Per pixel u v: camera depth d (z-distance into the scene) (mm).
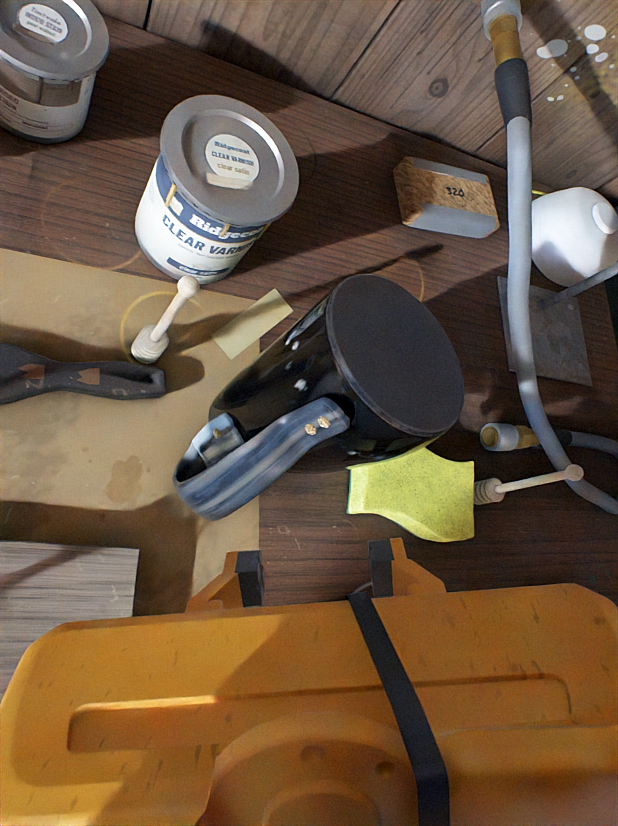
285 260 507
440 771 138
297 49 543
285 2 499
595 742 143
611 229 637
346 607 206
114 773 157
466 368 569
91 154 451
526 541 543
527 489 562
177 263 433
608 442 612
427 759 140
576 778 140
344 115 589
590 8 509
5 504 360
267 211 386
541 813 144
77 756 164
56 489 376
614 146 672
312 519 451
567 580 553
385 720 167
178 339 442
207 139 383
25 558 341
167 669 189
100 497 386
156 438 414
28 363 375
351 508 458
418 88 588
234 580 242
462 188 600
